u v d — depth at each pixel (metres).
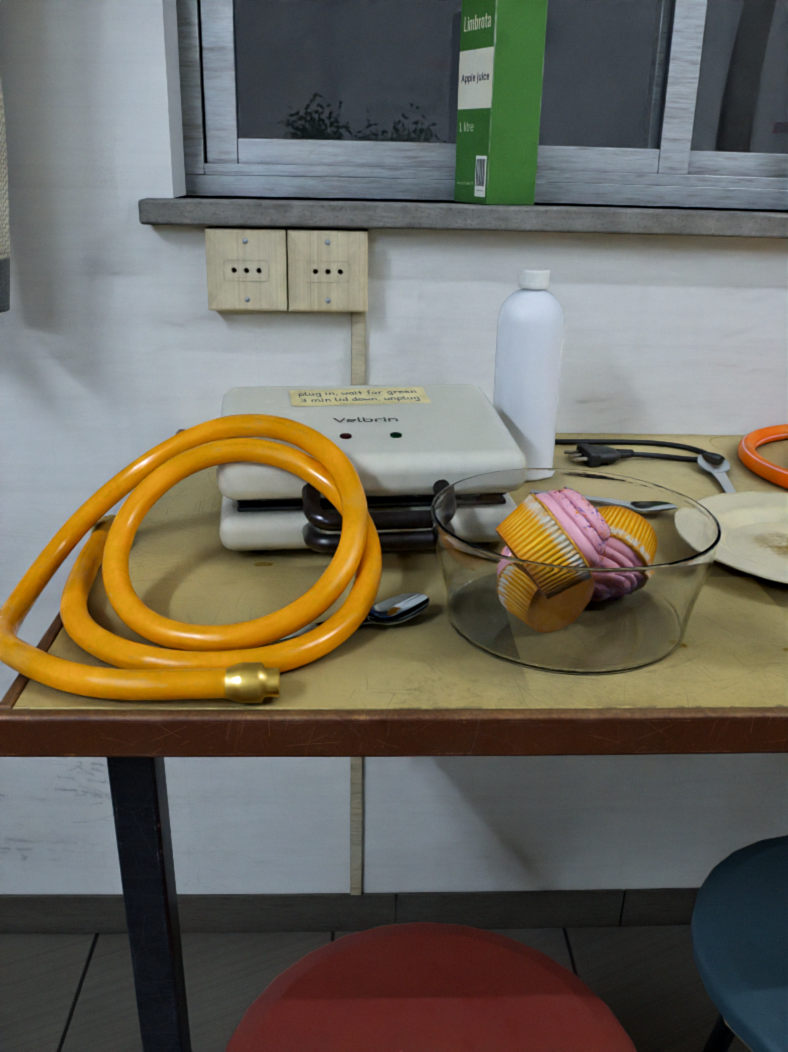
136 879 0.618
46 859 1.287
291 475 0.700
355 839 1.286
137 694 0.529
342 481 0.656
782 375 1.076
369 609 0.615
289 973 0.712
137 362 1.041
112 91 0.938
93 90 0.937
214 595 0.673
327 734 0.535
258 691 0.530
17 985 1.245
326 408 0.793
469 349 1.051
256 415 0.711
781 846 0.852
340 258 0.980
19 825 1.265
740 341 1.059
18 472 1.082
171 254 1.000
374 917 1.341
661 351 1.060
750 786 1.290
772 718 0.544
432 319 1.037
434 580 0.705
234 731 0.532
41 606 1.145
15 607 0.644
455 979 0.706
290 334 1.036
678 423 1.092
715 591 0.698
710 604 0.677
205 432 0.722
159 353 1.038
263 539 0.717
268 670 0.538
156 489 0.669
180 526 0.793
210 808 1.266
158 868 0.616
